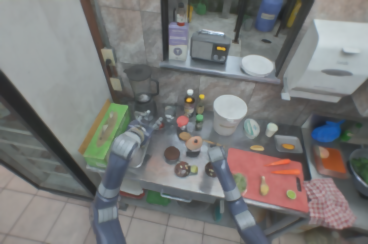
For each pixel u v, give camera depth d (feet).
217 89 4.523
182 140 4.487
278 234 5.196
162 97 5.074
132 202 5.790
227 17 14.854
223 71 4.034
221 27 14.066
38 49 2.817
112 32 3.967
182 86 4.665
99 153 3.775
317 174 4.060
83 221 6.026
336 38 2.798
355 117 4.350
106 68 4.522
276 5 12.522
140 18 3.638
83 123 4.160
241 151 4.300
